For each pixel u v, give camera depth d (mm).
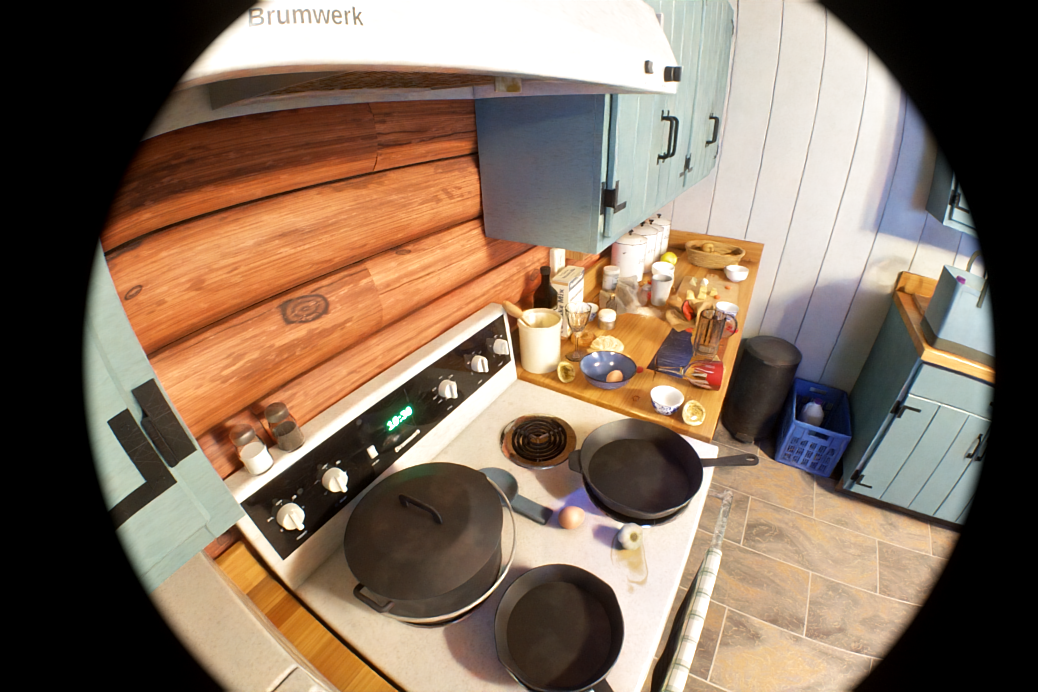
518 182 879
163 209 426
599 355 1186
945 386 1294
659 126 955
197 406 522
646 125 870
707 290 1643
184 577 382
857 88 1423
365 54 177
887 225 1626
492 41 247
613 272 1639
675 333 1382
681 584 1521
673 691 579
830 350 2037
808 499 1824
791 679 1179
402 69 219
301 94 456
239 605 365
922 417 1394
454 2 210
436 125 769
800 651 1257
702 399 1077
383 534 596
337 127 592
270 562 611
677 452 894
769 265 2003
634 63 455
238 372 566
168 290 455
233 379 562
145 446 220
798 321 2058
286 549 632
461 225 957
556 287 1268
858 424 1805
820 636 1291
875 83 1367
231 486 560
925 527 1607
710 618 1399
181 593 364
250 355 576
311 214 612
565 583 660
